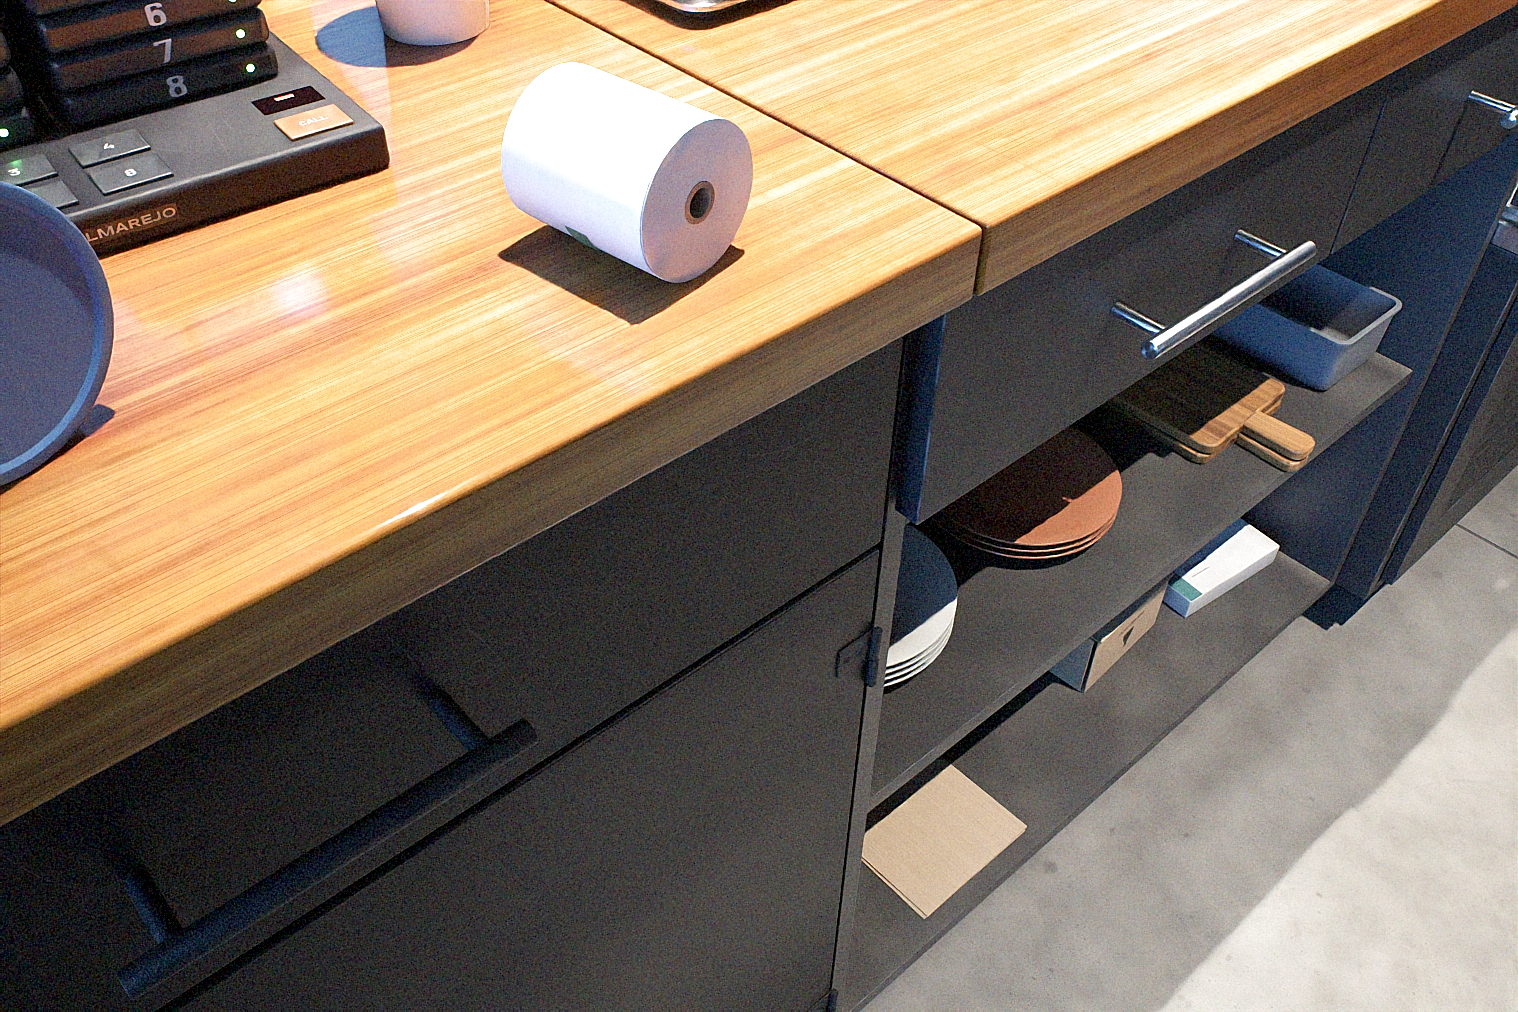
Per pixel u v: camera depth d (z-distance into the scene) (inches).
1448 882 55.27
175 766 17.84
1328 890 54.92
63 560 16.16
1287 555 64.59
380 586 17.15
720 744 28.27
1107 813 57.67
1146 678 58.54
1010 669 42.29
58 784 15.24
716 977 35.14
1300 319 57.46
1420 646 65.30
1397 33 30.20
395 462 17.65
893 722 40.61
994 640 43.22
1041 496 47.15
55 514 16.78
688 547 23.49
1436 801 58.35
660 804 27.86
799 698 29.69
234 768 18.64
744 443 22.97
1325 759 60.01
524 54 27.57
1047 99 26.33
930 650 41.02
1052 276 26.70
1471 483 63.87
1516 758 60.18
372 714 20.05
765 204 22.98
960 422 27.31
